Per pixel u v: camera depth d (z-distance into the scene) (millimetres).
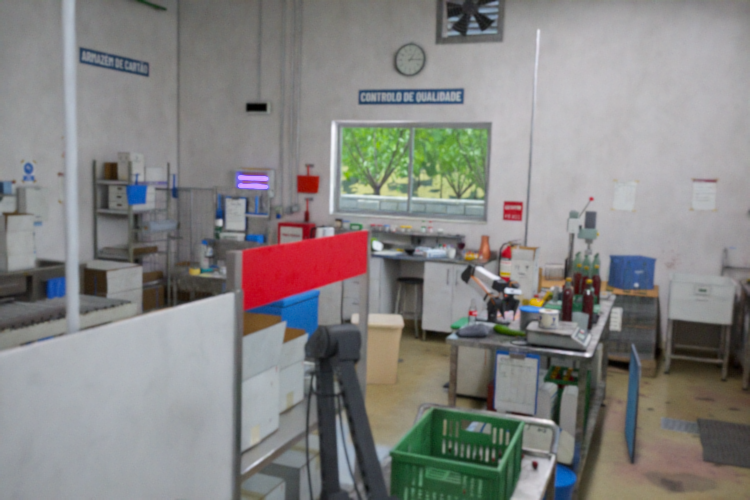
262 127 8598
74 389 1228
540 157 7399
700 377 6449
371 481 1329
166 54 8747
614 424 5133
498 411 4358
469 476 1822
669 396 5847
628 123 7048
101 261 7582
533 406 3687
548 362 5480
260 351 2039
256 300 1894
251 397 2034
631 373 4786
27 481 1148
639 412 5418
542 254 7486
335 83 8185
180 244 9214
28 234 6275
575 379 4758
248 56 8577
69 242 1219
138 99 8343
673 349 6908
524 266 5022
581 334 3791
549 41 7256
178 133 9062
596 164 7198
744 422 5271
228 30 8647
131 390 1365
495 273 7694
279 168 8564
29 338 4436
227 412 1686
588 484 4110
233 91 8702
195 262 8862
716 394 5946
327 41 8173
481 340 3832
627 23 6965
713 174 6807
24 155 6913
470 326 3941
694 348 7017
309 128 8364
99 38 7705
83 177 7639
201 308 1557
